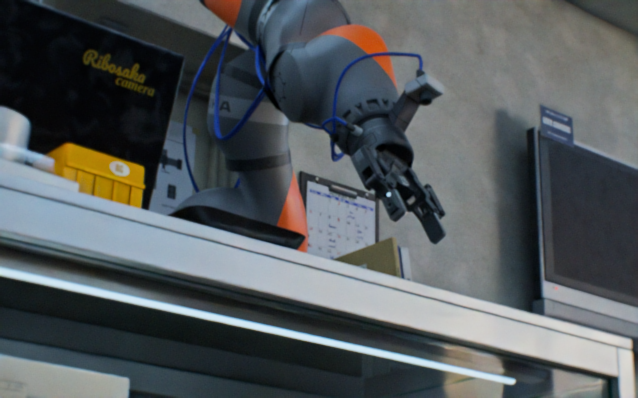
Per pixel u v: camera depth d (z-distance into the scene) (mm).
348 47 1590
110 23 2808
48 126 1094
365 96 1543
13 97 1074
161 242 939
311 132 2993
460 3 3503
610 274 3438
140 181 1033
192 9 2858
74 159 993
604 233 3473
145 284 953
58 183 926
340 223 2956
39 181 914
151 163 1157
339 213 2963
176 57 1167
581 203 3442
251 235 1017
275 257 1008
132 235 924
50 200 889
